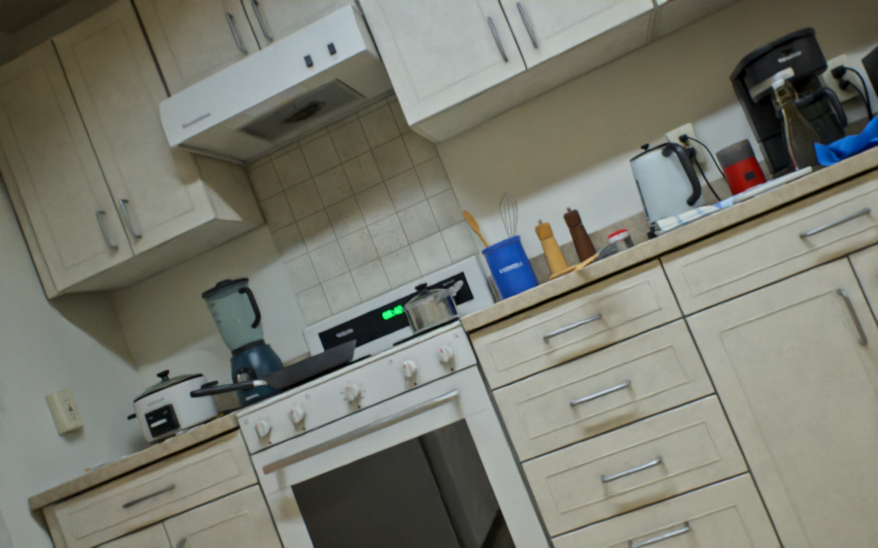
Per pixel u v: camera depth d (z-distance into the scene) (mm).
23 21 2699
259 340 2379
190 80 2237
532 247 2365
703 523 1671
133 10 2272
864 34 2154
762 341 1636
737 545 1657
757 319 1638
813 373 1616
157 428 2293
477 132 2395
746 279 1640
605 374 1708
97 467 2159
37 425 2168
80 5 2685
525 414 1749
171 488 1929
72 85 2320
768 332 1633
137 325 2666
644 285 1686
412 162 2430
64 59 2324
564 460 1732
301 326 2536
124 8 2277
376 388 1825
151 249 2298
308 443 1858
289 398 1873
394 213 2447
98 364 2497
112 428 2443
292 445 1867
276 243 2536
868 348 1593
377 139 2453
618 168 2305
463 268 2332
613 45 2135
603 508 1716
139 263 2394
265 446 1889
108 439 2407
